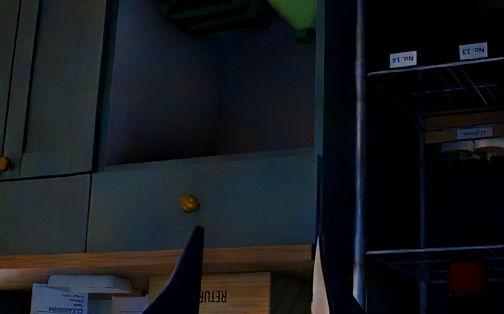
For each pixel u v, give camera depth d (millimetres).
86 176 1905
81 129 1942
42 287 2127
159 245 1787
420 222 2064
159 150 2115
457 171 1974
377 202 1969
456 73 2171
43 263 1873
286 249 1644
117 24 1998
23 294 2391
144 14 2101
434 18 2231
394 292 2038
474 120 1899
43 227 1923
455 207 2094
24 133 2013
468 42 2177
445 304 2048
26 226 1944
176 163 1840
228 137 2354
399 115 2168
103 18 1991
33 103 2031
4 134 2038
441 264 2075
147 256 1767
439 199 2115
